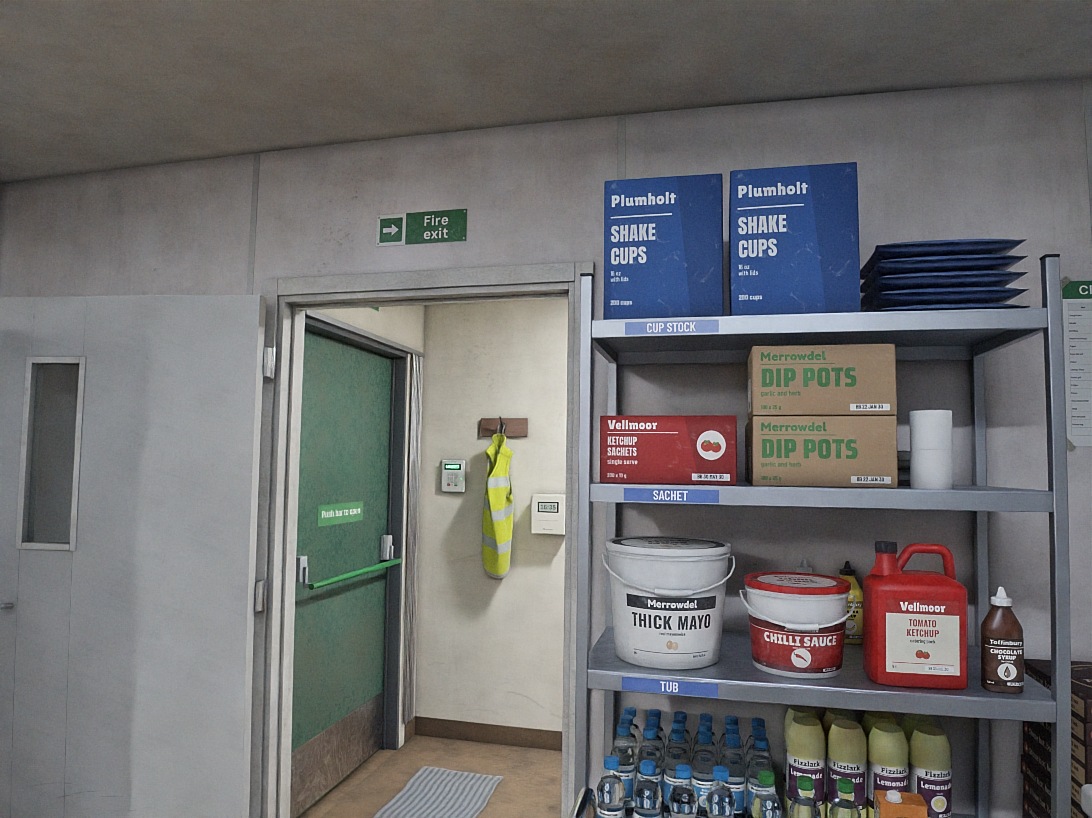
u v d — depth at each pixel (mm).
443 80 1868
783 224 1498
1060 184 1767
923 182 1844
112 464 2140
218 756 2063
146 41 1685
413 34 1662
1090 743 1364
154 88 1906
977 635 1714
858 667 1538
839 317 1438
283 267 2268
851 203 1469
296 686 2840
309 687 2933
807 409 1472
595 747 1940
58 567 2128
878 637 1414
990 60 1711
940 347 1777
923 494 1380
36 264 2509
